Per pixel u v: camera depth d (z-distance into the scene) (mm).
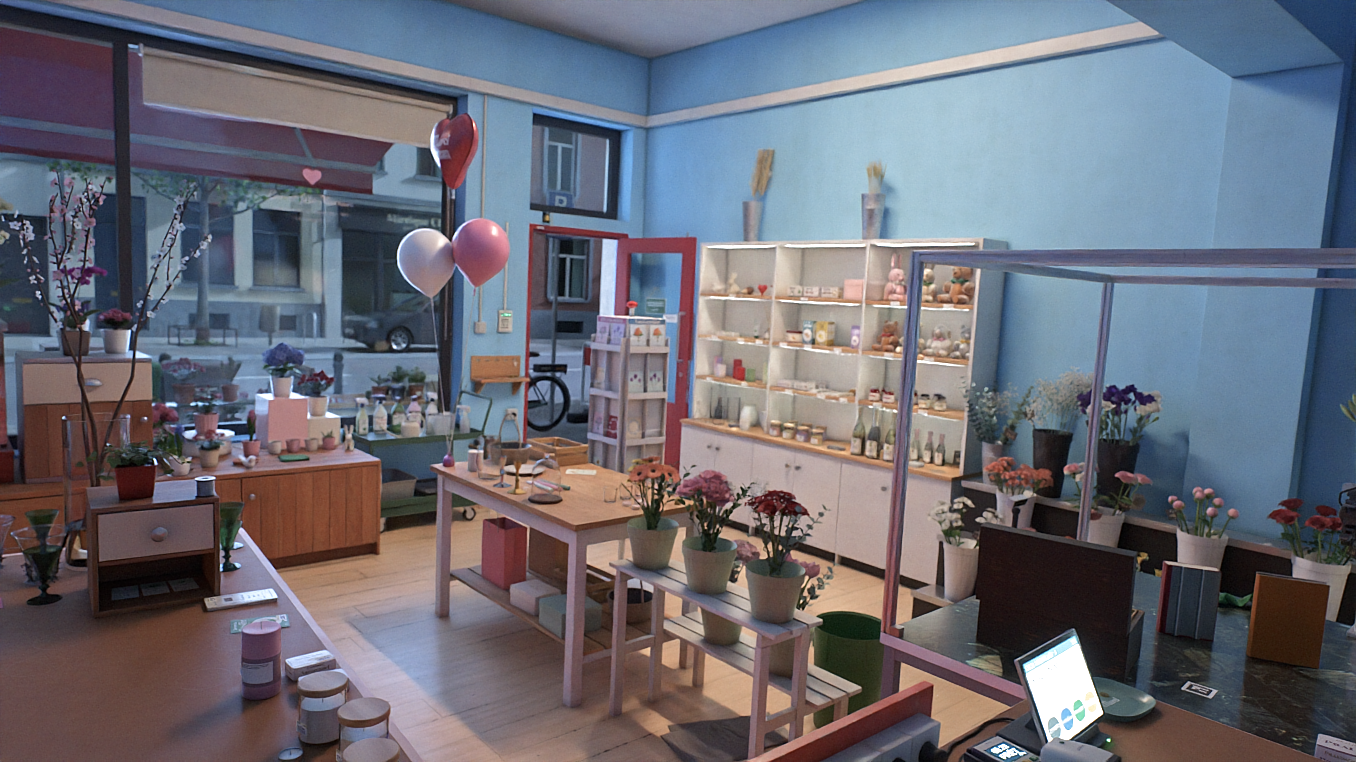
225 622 1973
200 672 1722
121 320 4622
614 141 7458
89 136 6437
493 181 6557
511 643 4113
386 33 5902
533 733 3294
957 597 4503
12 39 5303
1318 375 3918
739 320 6678
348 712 1391
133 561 1997
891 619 2433
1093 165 4636
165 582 2171
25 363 4212
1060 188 4775
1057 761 1245
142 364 4521
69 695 1604
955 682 2294
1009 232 5007
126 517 1974
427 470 6472
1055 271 2874
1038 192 4869
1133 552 2148
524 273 6825
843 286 5912
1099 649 2232
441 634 4177
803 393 5866
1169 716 1740
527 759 3111
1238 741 1651
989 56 4997
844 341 5922
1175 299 4355
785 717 2946
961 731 3476
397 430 6130
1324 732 1979
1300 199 3823
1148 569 4156
